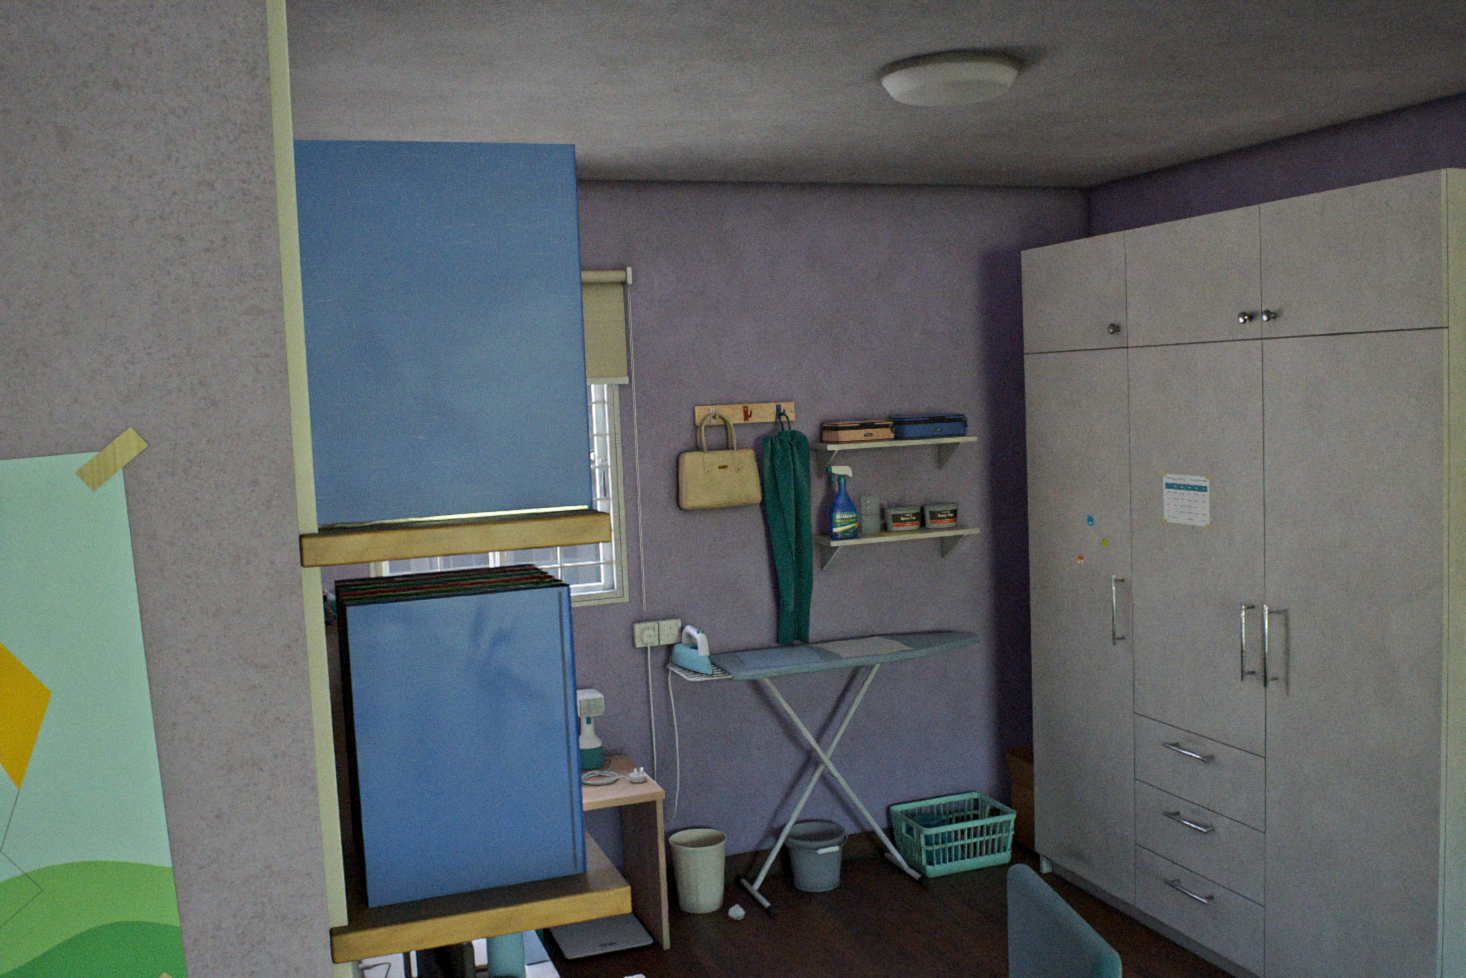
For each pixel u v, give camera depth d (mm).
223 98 935
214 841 964
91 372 916
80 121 903
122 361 923
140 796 943
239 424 953
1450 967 3153
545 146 1090
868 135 3955
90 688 927
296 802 983
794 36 2779
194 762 956
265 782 974
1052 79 3284
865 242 4947
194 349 939
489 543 1052
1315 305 3379
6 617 905
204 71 929
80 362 913
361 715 1071
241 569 959
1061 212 5237
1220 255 3703
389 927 1043
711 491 4668
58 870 926
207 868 963
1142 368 4071
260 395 957
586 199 4569
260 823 974
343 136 3605
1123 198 5062
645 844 4450
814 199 4865
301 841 986
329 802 1037
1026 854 5043
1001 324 5172
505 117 3466
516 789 1119
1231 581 3754
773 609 4908
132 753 939
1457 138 3621
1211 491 3810
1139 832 4239
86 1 899
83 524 919
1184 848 4027
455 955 1738
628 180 4616
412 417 1066
